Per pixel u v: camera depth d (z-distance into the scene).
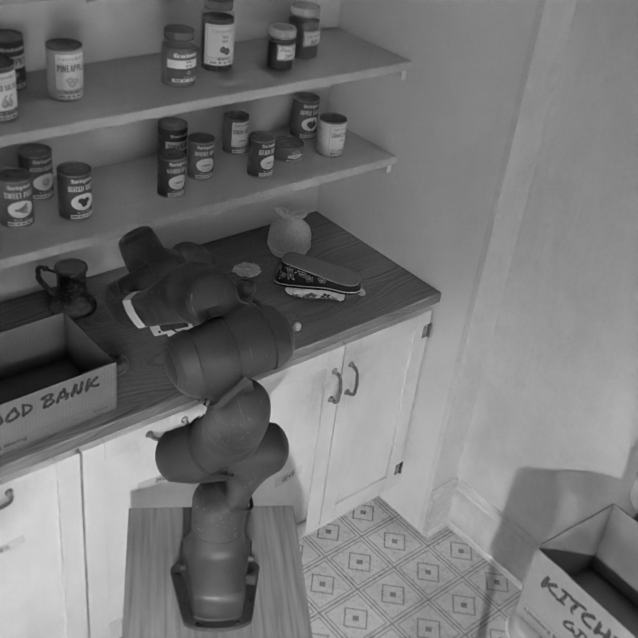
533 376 2.606
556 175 2.350
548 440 2.631
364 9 2.543
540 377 2.586
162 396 2.110
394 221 2.693
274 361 1.516
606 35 2.131
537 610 2.146
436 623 2.726
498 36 2.220
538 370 2.585
